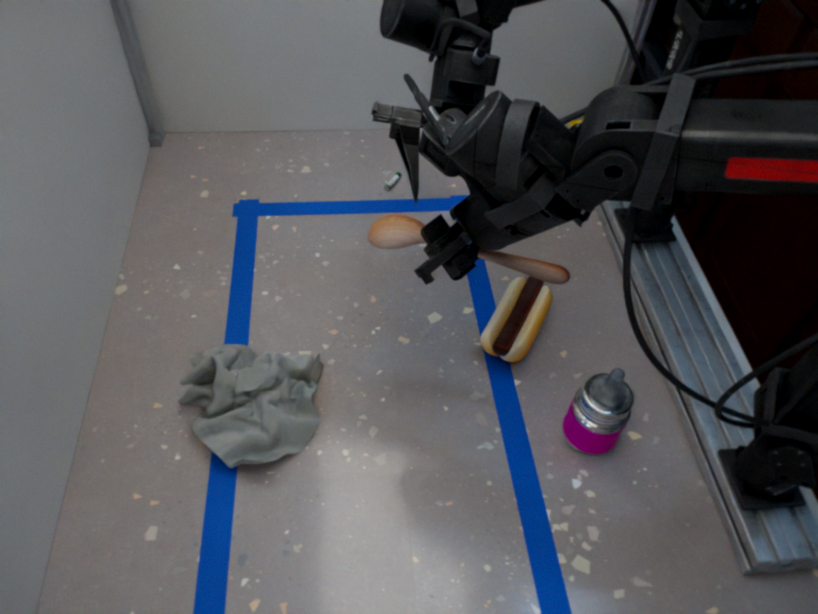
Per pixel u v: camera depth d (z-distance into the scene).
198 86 1.109
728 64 0.582
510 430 0.816
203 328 0.902
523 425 0.821
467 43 0.683
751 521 0.710
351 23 1.047
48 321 0.729
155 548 0.715
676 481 0.781
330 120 1.178
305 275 0.969
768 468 0.684
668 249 0.977
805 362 0.610
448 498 0.758
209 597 0.685
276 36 1.054
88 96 0.875
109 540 0.719
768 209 1.709
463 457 0.791
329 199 1.077
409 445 0.799
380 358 0.879
